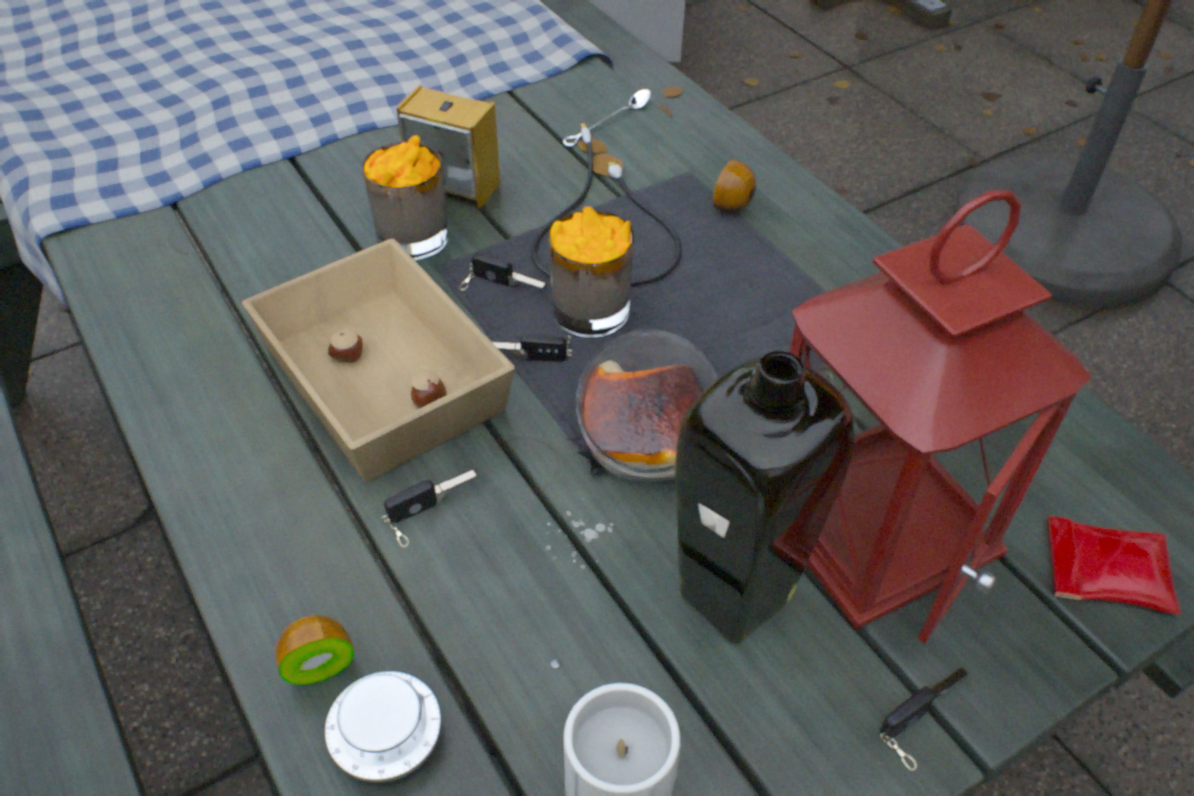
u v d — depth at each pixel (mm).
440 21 1447
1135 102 2712
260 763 1502
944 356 667
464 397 902
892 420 674
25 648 1125
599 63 1377
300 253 1111
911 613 824
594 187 1194
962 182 2463
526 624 814
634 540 868
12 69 1354
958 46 2888
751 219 1158
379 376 982
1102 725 1552
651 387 926
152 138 1251
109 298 1060
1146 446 1336
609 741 674
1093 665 795
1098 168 2175
